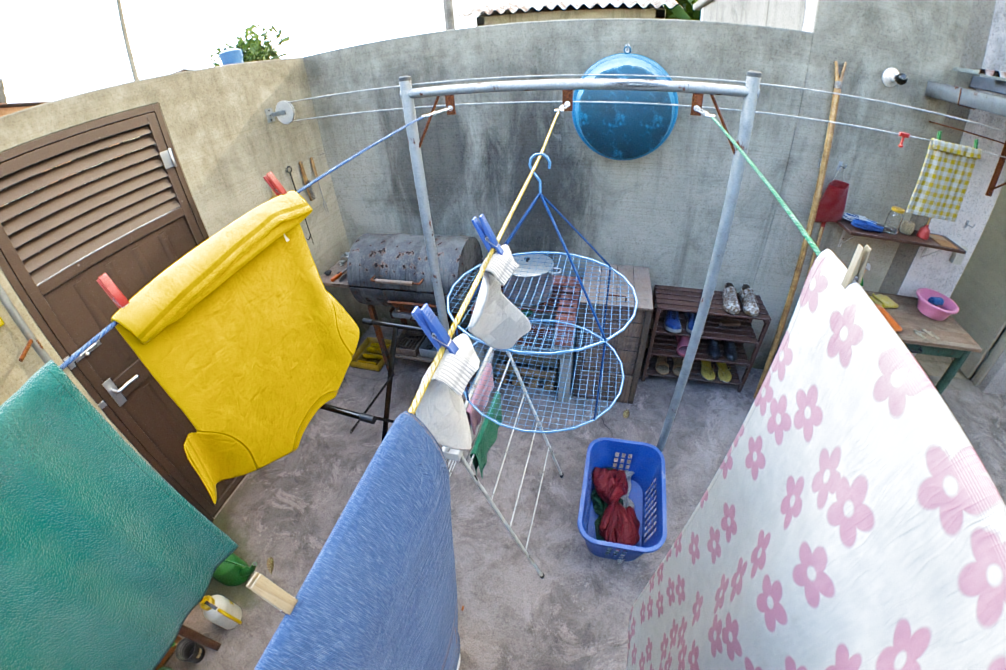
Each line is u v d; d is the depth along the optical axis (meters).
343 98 2.266
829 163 1.742
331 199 2.682
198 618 1.456
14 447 0.261
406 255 2.199
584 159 2.141
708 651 0.457
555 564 1.692
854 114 1.560
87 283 1.235
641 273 2.329
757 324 2.427
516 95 2.026
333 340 0.802
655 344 2.541
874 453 0.240
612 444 1.943
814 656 0.257
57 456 0.310
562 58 1.850
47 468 0.295
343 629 0.213
